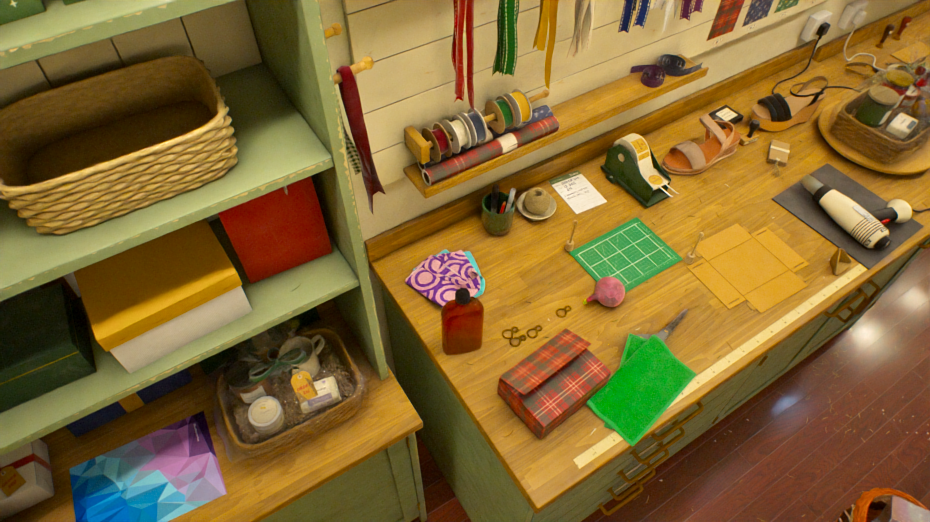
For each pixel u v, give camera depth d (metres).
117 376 0.980
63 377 0.955
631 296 1.488
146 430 1.336
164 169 0.781
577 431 1.267
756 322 1.436
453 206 1.596
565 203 1.693
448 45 1.220
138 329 0.927
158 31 0.905
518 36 1.308
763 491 2.049
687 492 2.051
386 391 1.394
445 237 1.616
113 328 0.908
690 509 2.015
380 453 1.419
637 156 1.649
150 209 0.809
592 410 1.294
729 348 1.391
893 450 2.133
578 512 1.739
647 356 1.351
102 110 0.885
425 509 1.908
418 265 1.555
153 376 0.981
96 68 0.892
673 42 1.634
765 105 1.852
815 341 2.094
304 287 1.093
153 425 1.343
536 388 1.255
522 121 1.381
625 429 1.265
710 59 1.835
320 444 1.314
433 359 1.399
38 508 1.226
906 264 2.072
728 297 1.480
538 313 1.458
